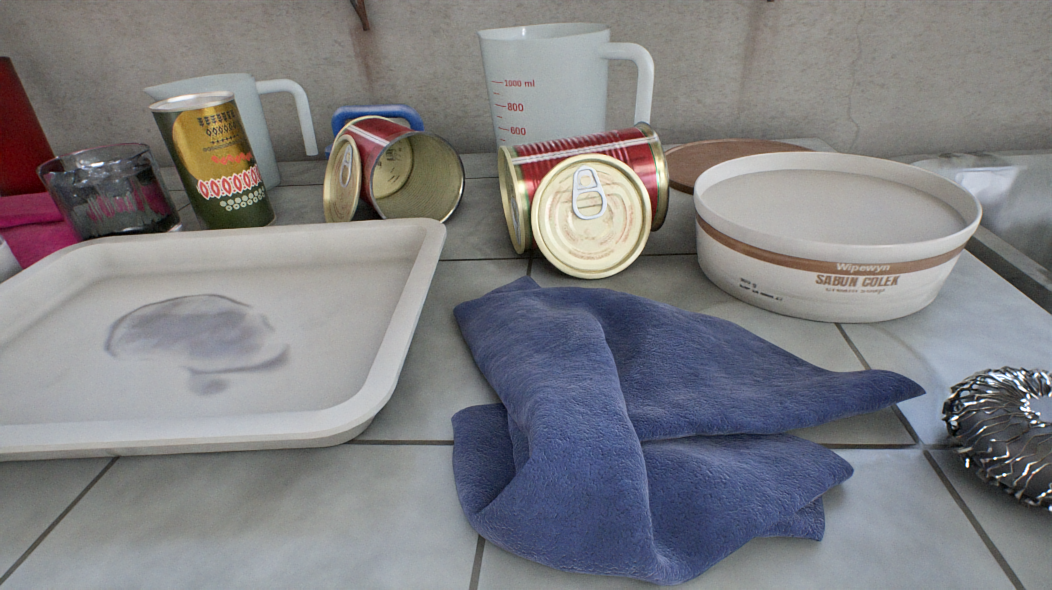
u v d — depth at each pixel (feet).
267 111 2.340
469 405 0.984
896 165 1.352
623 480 0.686
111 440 0.829
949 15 1.967
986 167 2.036
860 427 0.877
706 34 2.057
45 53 2.284
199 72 2.275
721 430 0.840
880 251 0.999
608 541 0.661
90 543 0.791
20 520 0.835
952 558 0.685
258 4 2.122
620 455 0.708
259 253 1.495
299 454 0.911
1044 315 1.093
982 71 2.053
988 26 1.976
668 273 1.338
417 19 2.106
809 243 1.030
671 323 1.072
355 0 2.087
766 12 2.005
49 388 1.093
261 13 2.138
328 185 1.771
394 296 1.309
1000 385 0.777
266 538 0.778
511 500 0.671
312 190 2.050
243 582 0.723
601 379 0.834
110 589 0.728
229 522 0.805
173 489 0.866
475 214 1.742
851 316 1.098
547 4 2.045
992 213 2.111
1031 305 1.124
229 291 1.388
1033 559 0.677
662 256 1.415
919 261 1.020
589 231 1.333
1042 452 0.699
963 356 1.005
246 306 1.317
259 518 0.808
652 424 0.833
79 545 0.790
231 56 2.231
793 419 0.847
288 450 0.921
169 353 1.169
